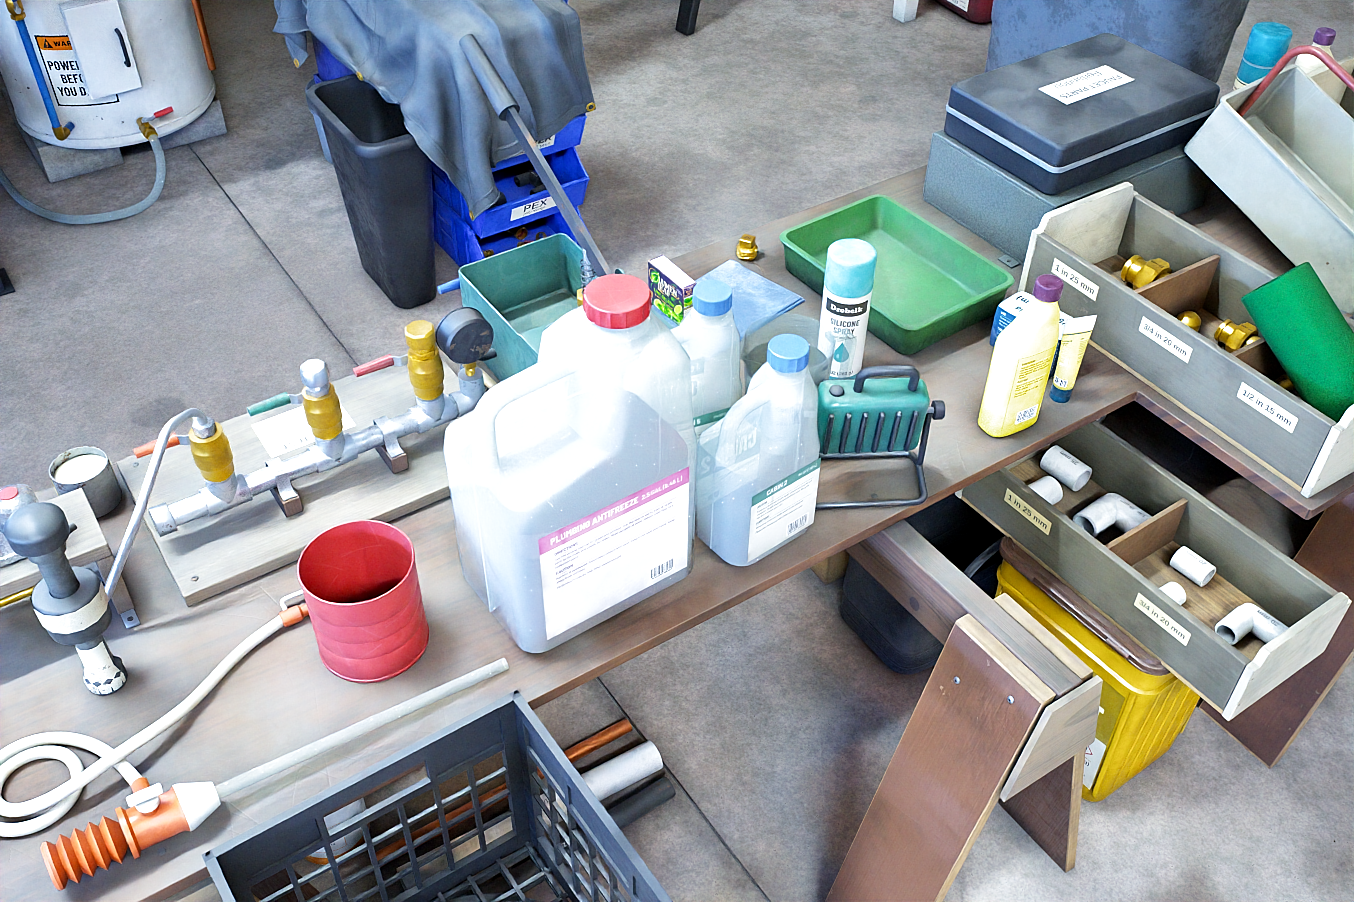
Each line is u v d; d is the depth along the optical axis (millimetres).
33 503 1228
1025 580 1847
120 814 1208
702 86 3690
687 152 3411
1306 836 1921
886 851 1656
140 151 3393
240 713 1360
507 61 2515
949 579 1532
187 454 1629
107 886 1213
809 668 2147
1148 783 1987
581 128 2781
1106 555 1707
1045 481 1889
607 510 1329
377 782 1247
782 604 2250
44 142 3224
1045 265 1860
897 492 1615
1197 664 1642
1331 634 1687
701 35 3938
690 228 3138
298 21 2815
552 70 2610
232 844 1178
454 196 2860
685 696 2102
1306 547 1897
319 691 1381
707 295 1467
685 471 1372
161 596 1479
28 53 2948
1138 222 1939
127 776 1271
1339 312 1623
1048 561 1812
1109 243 1971
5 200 3209
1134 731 1822
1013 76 2008
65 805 1264
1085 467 1910
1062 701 1406
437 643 1431
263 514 1551
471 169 2595
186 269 2992
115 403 2636
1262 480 1642
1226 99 1910
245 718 1355
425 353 1547
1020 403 1657
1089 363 1811
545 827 1414
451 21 2498
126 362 2735
